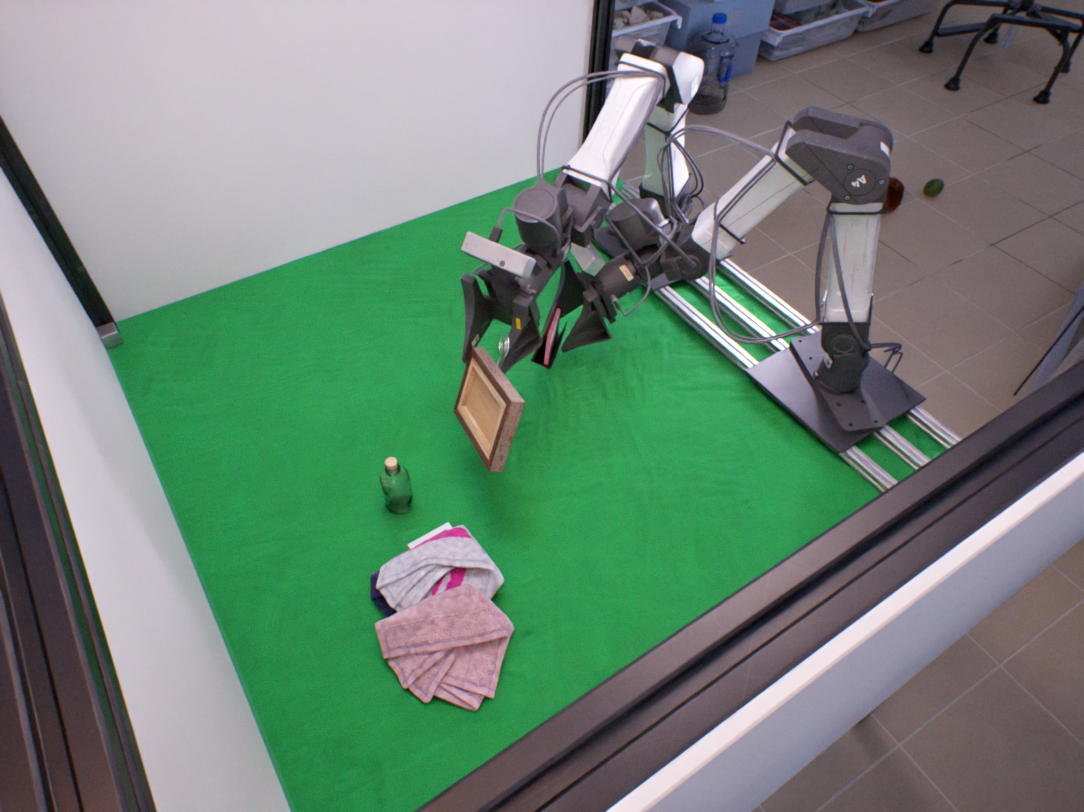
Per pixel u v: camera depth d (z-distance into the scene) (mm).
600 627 938
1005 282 2584
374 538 1016
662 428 1151
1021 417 311
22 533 268
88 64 1018
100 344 1188
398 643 887
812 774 1544
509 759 221
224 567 984
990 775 1551
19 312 618
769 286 2552
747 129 3231
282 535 1016
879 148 889
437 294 1345
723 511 1054
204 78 1108
